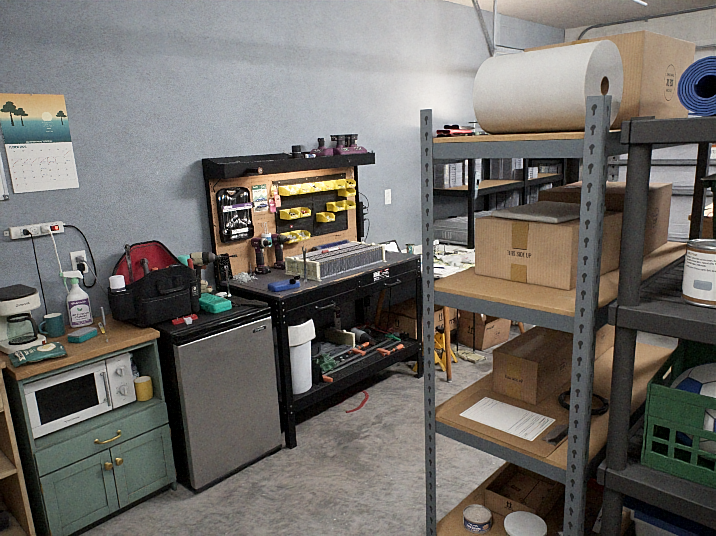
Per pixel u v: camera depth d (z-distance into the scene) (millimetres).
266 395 2960
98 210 2792
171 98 2990
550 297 1325
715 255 1089
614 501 1250
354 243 3694
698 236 1795
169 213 3071
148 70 2880
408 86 4397
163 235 3063
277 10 3406
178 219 3115
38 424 2341
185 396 2600
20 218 2545
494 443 1437
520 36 5537
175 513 2623
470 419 1528
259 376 2907
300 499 2684
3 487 2538
